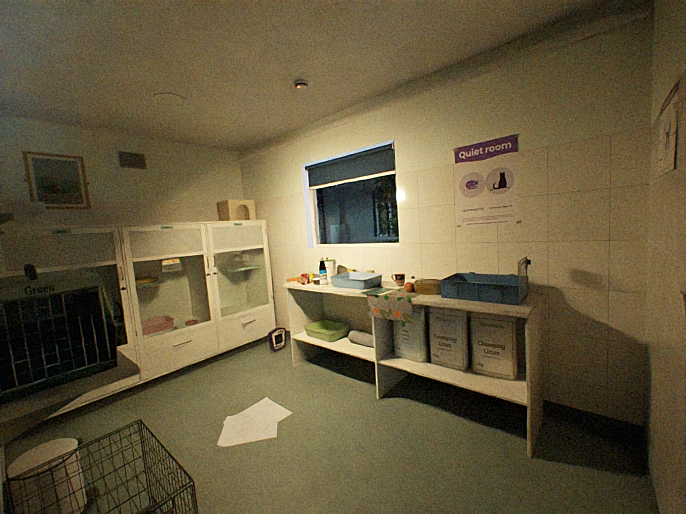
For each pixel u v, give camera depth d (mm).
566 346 1944
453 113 2225
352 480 1643
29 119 2598
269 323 3766
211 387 2756
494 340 1968
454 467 1683
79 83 2085
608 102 1682
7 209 715
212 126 3079
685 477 879
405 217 2582
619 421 1811
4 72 1895
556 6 1636
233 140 3586
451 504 1466
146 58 1851
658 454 1280
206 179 3765
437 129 2316
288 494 1583
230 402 2488
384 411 2229
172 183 3467
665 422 1153
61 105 2392
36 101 2299
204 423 2233
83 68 1910
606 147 1709
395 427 2046
